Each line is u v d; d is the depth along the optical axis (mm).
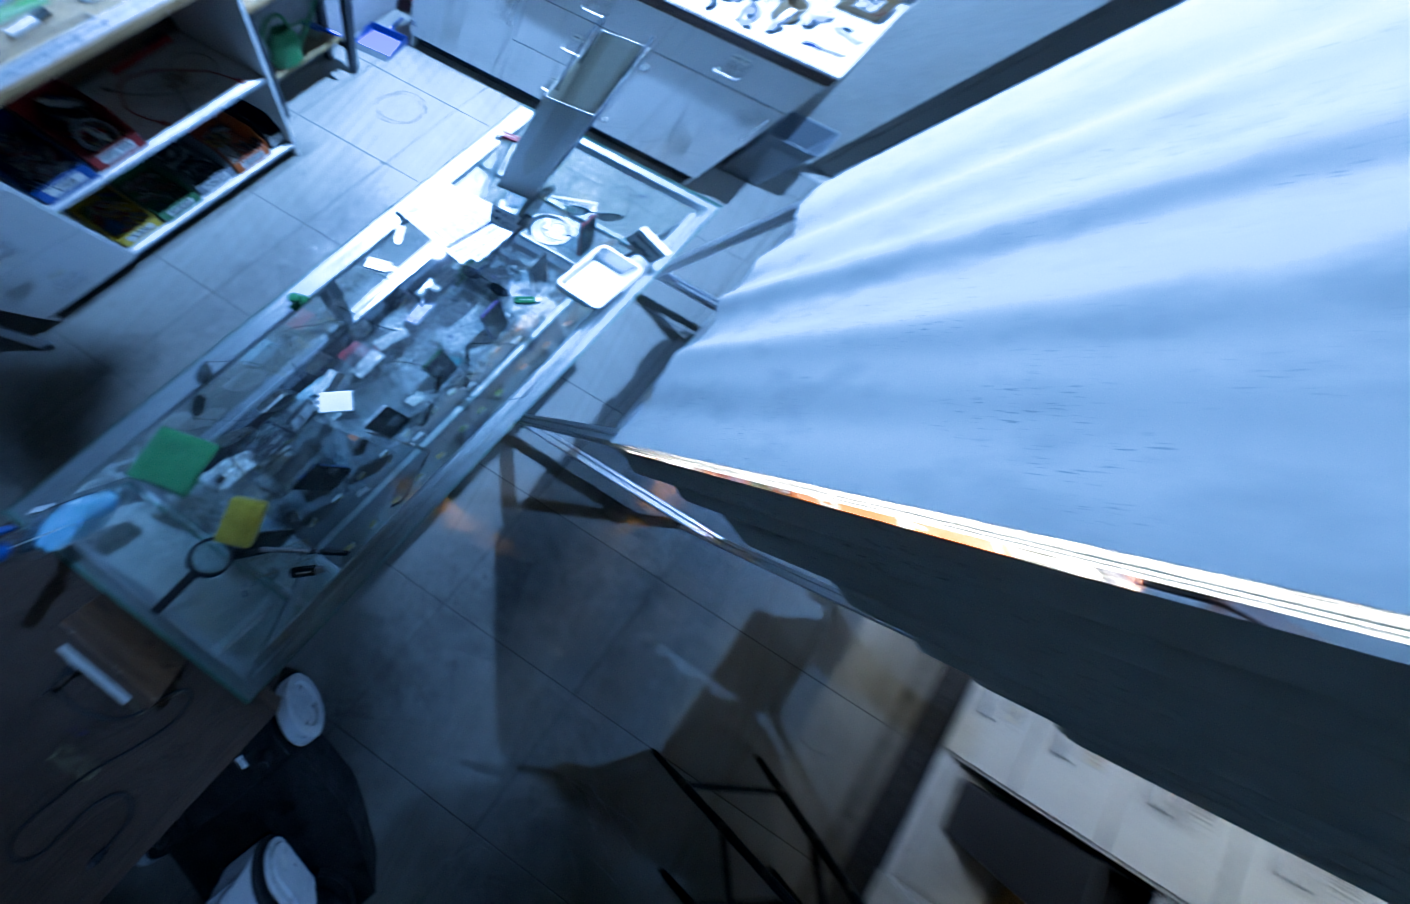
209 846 1110
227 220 1847
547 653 1416
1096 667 345
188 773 601
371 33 2204
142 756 604
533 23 1704
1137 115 445
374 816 1271
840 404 450
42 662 632
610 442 777
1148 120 431
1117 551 226
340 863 1112
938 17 1361
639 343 1760
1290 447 217
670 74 1578
